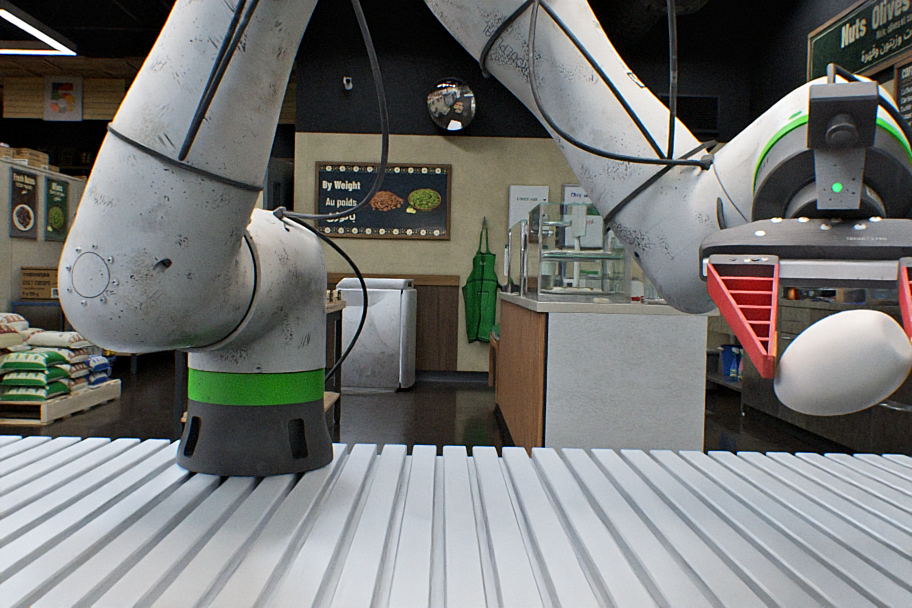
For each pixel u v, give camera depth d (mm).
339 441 5041
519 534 627
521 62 728
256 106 630
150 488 734
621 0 6843
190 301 650
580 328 3445
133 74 10685
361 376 7258
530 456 3725
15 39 11789
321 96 8059
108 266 619
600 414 3455
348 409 6260
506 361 5319
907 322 415
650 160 670
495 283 8028
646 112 703
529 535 654
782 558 584
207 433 799
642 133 682
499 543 604
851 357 372
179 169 610
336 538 607
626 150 696
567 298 3601
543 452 928
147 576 522
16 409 5899
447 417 6005
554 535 626
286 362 803
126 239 615
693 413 3457
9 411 5810
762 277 479
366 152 8076
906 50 5272
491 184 8092
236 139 625
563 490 762
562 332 3445
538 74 724
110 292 621
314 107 8061
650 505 717
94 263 621
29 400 5369
